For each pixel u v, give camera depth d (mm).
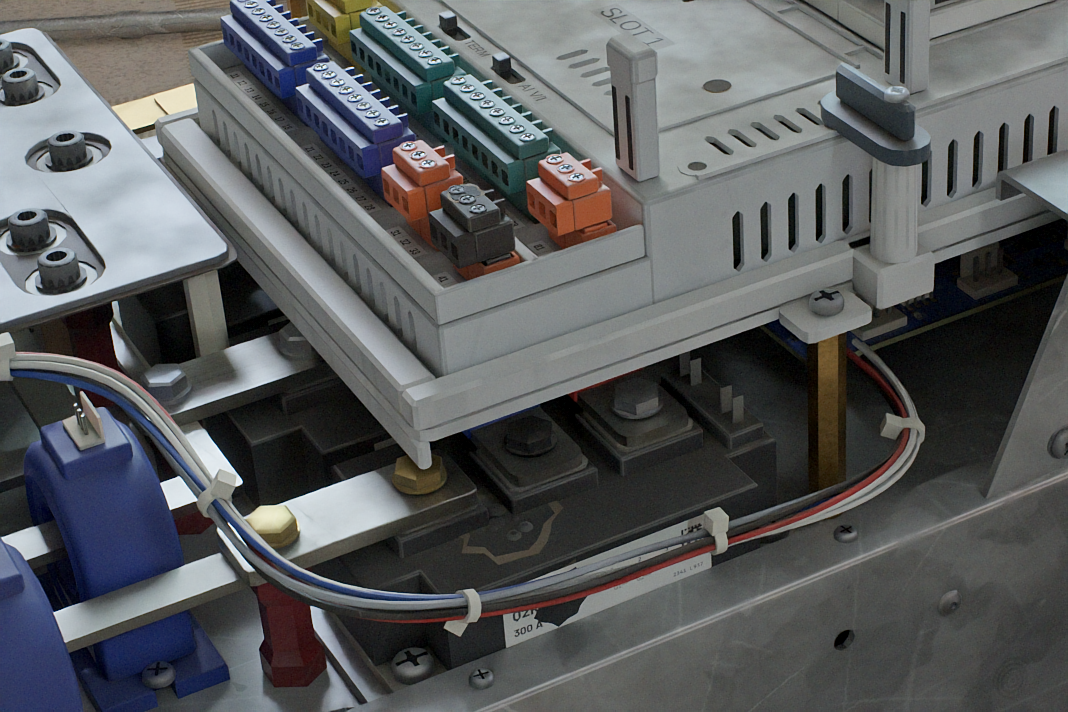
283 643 523
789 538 545
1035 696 592
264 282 579
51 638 474
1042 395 546
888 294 541
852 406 606
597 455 547
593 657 514
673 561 519
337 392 574
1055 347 540
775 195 536
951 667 571
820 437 554
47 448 517
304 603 521
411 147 532
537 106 561
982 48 571
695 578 535
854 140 532
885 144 523
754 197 533
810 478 564
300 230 575
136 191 603
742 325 539
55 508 512
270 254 567
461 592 491
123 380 505
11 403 634
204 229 584
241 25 605
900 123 520
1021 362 618
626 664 516
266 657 527
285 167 570
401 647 522
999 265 626
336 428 564
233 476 484
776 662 539
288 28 592
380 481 527
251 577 503
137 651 524
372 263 534
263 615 522
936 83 557
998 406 602
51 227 593
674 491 533
